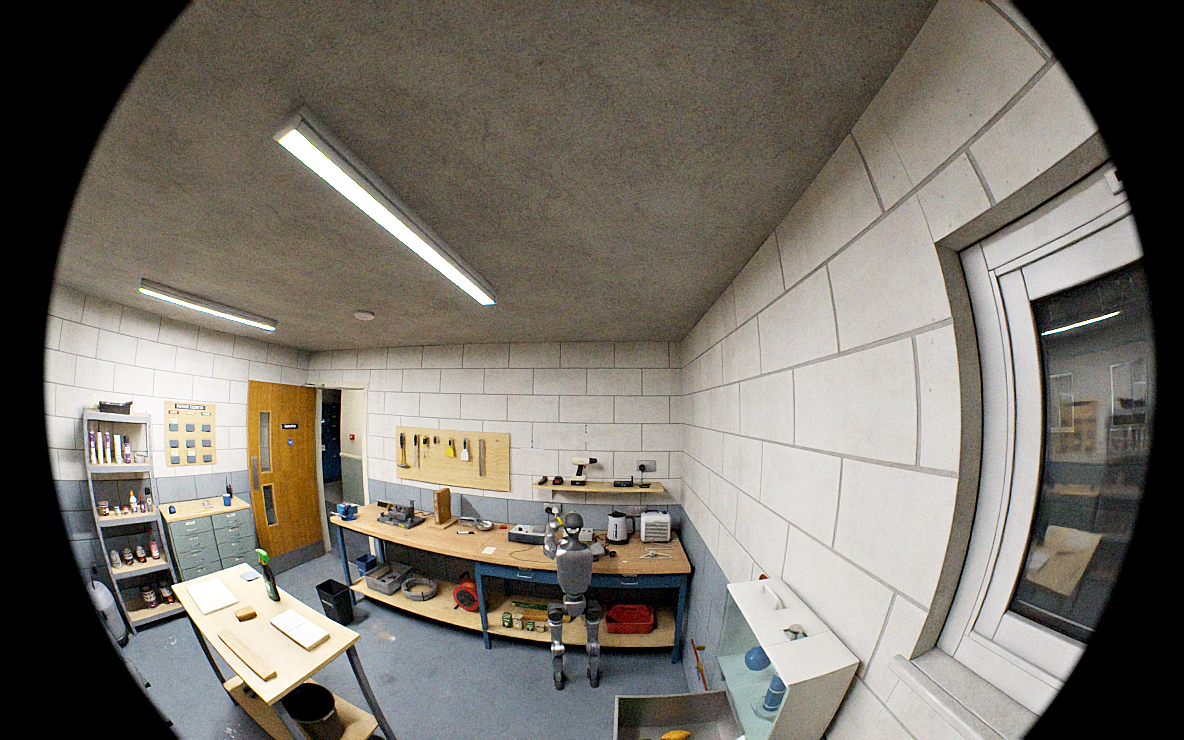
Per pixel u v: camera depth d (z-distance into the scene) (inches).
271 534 75.28
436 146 21.23
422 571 99.57
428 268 45.93
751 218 32.43
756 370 42.64
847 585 18.16
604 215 34.18
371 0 6.49
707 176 26.25
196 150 8.24
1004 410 8.50
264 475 78.25
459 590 80.33
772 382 37.43
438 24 10.02
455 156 22.94
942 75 5.52
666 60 14.22
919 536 12.22
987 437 9.67
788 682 13.27
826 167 21.10
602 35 12.51
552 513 99.13
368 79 12.43
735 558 45.20
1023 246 5.95
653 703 29.45
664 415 100.14
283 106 10.90
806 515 26.98
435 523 88.84
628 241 40.19
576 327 85.82
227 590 24.95
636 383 101.81
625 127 20.89
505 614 76.55
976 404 10.41
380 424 106.60
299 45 6.84
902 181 12.83
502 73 15.04
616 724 24.82
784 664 15.25
